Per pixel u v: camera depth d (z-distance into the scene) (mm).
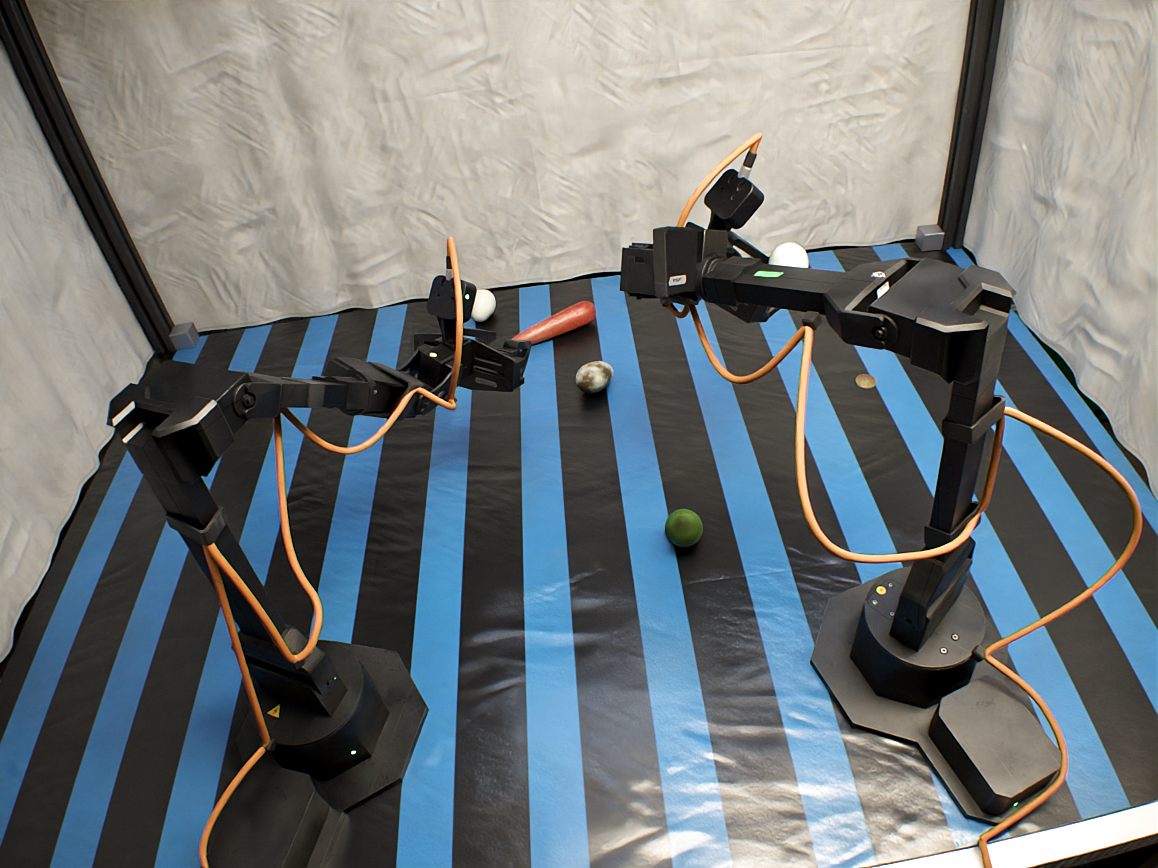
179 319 1444
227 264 1369
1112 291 984
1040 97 1085
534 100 1220
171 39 1098
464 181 1309
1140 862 908
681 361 1239
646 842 717
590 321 1318
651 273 765
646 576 946
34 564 1027
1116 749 712
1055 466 995
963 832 682
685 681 838
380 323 1414
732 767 762
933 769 728
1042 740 682
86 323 1233
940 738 726
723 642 868
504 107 1229
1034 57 1069
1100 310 1021
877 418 1100
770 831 710
